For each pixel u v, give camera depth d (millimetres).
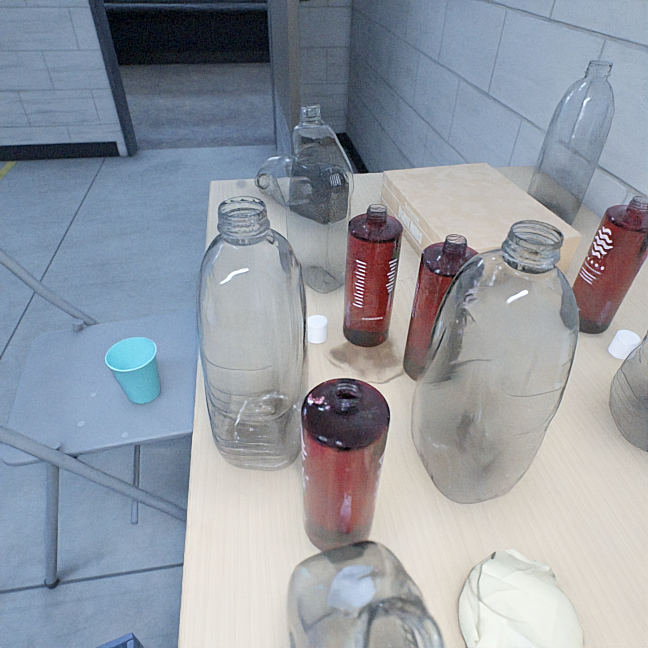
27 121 2838
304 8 2691
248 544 419
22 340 1698
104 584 1076
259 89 4361
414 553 415
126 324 1081
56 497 883
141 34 4815
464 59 1417
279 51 2279
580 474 478
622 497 460
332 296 702
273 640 363
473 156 1415
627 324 663
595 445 506
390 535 427
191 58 5074
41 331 1737
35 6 2495
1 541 1147
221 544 418
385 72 2202
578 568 408
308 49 2827
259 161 3026
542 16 1039
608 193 893
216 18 4821
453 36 1475
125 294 1918
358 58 2678
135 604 1045
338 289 716
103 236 2270
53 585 1062
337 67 2916
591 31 899
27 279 973
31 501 1227
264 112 3824
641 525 438
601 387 570
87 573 1093
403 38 1922
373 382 569
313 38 2794
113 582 1079
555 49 1006
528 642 328
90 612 1032
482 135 1350
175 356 1003
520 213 767
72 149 2976
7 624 1012
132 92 4214
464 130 1458
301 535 426
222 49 5021
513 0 1141
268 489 460
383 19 2160
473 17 1341
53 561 1006
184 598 385
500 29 1209
